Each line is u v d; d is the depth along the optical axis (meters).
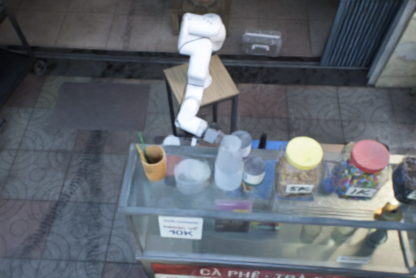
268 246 1.746
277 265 1.702
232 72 3.433
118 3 3.936
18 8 3.903
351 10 2.965
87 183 2.878
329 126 3.114
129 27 3.754
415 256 1.908
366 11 3.003
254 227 1.752
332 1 3.897
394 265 1.699
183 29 1.723
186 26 1.734
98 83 3.384
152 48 3.603
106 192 2.837
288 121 3.146
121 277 2.520
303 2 3.900
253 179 1.332
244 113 3.195
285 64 3.467
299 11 3.833
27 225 2.717
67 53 3.577
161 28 3.741
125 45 3.627
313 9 3.843
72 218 2.737
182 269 1.848
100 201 2.800
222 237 1.770
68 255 2.601
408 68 3.127
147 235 1.780
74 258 2.590
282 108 3.216
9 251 2.625
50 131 3.128
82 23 3.788
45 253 2.612
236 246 1.747
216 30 1.771
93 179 2.895
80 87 3.358
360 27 3.087
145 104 3.253
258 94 3.298
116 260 2.577
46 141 3.079
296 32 3.682
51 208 2.779
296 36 3.654
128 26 3.761
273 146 2.019
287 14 3.814
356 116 3.161
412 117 3.146
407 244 1.726
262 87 3.338
